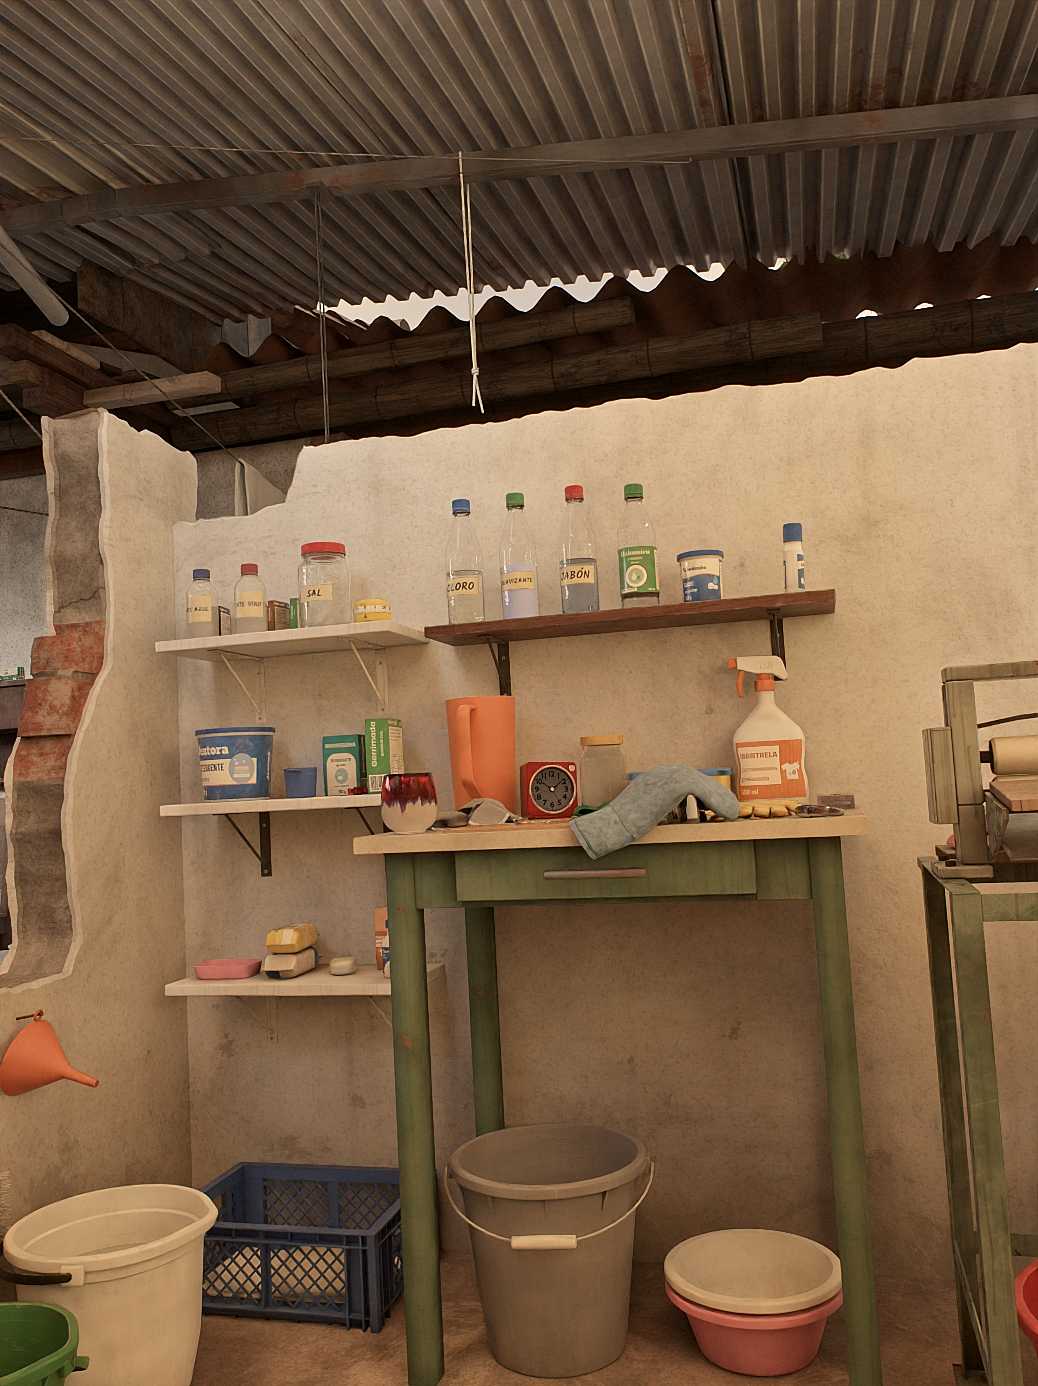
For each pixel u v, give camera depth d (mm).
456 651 2139
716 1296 1571
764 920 1959
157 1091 2123
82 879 1955
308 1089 2160
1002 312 3637
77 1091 1902
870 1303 1457
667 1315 1776
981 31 2297
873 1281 1458
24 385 3676
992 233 3474
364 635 1993
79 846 1954
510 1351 1630
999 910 1228
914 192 3202
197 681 2280
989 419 1915
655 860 1553
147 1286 1509
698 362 3676
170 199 2962
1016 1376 1194
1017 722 1873
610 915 2030
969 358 1930
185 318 4124
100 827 2015
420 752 2145
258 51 2338
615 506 2076
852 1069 1481
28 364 3632
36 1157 1794
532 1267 1601
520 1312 1613
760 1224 1928
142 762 2154
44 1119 1818
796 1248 1743
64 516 2147
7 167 2887
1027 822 1447
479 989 2000
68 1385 1478
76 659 2016
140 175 2959
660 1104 1985
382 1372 1650
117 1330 1487
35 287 3161
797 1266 1732
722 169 2984
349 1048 2144
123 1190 1733
